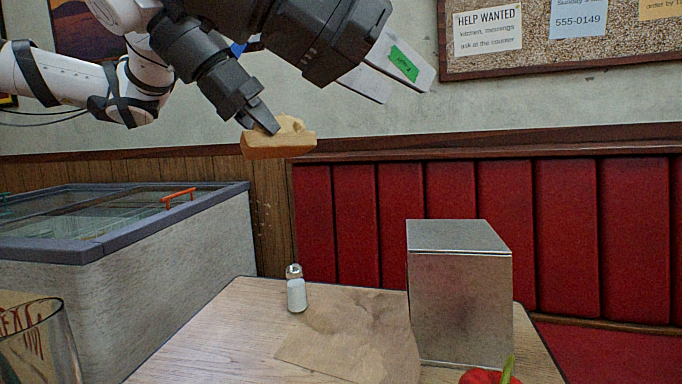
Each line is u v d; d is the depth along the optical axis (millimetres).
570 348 765
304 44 211
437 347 399
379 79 288
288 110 1161
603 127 894
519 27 908
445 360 399
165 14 385
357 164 1012
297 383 391
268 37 213
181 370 426
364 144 1094
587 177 835
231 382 400
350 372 400
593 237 840
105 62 573
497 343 381
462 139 1002
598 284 846
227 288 629
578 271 853
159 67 498
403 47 219
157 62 485
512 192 888
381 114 1067
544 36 895
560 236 860
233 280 660
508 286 370
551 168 857
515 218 889
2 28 1508
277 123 448
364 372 399
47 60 508
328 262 1058
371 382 384
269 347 456
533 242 885
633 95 868
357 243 1026
